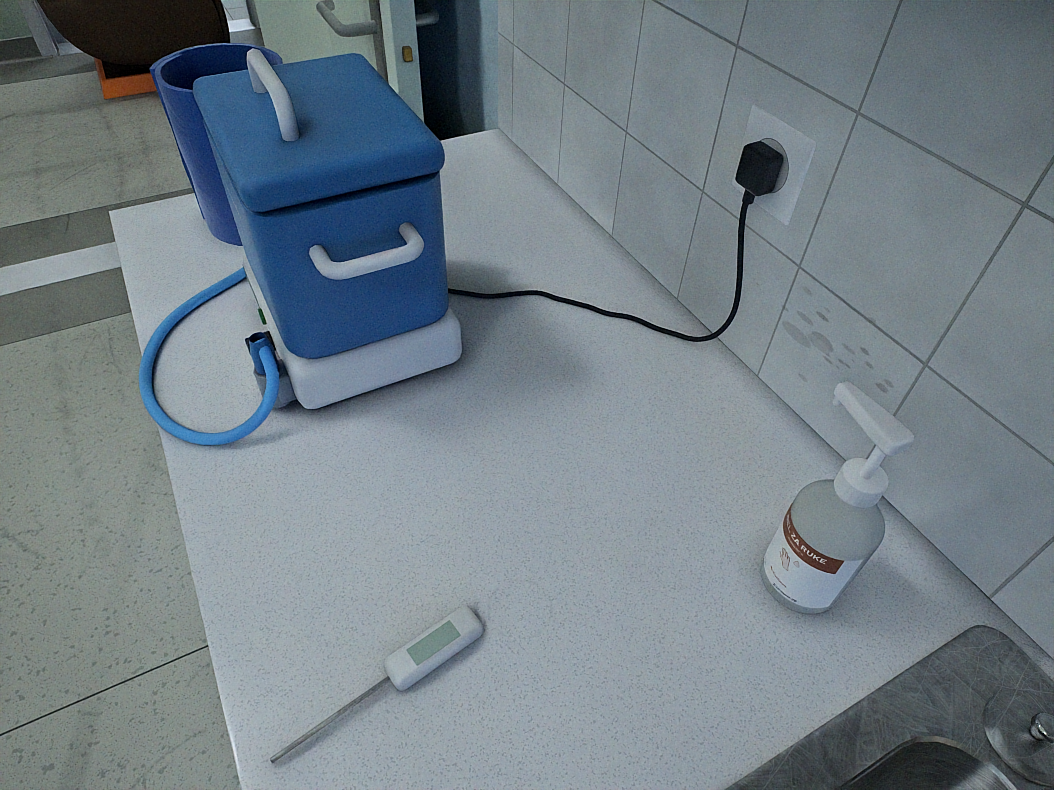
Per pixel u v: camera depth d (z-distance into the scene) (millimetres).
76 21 2848
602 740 511
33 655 1432
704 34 678
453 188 1026
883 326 604
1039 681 548
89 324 2121
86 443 1810
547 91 978
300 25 1581
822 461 697
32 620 1483
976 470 569
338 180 556
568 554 615
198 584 584
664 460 691
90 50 2984
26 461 1765
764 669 551
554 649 556
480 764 497
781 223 670
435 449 691
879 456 476
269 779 486
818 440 716
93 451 1793
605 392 752
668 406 741
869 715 526
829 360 672
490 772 493
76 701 1374
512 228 960
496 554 613
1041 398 502
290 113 558
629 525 638
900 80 518
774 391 759
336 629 561
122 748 1319
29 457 1773
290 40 1732
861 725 521
